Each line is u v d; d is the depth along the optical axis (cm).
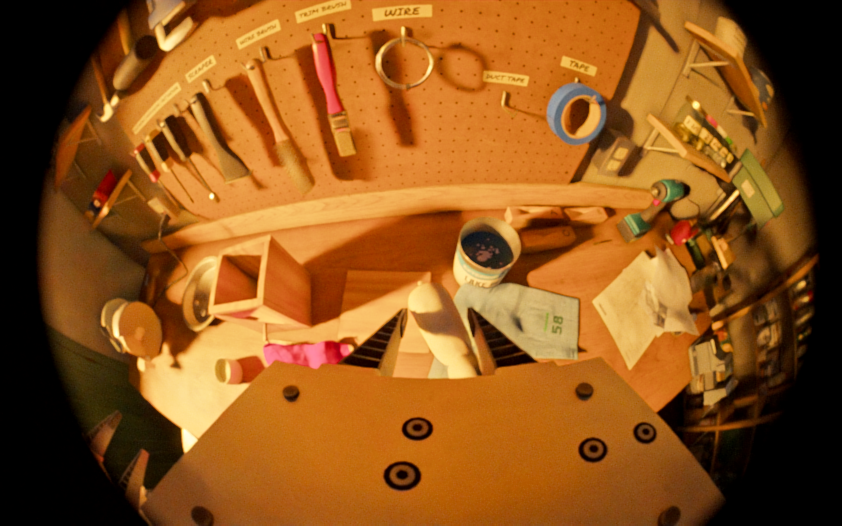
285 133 27.3
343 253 50.9
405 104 30.5
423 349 39.3
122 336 16.7
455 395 5.9
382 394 6.0
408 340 40.1
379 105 30.1
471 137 36.9
